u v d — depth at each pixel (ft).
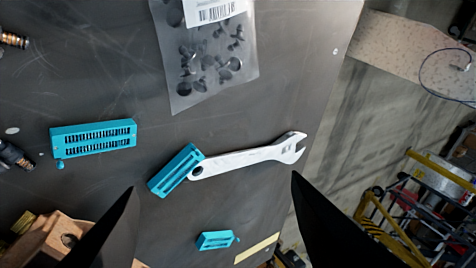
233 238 1.552
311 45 1.235
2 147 0.702
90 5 0.692
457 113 15.895
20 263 0.775
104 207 1.012
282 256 7.111
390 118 10.487
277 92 1.255
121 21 0.749
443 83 5.371
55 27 0.673
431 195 19.837
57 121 0.778
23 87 0.694
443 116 14.525
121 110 0.871
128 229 0.339
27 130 0.746
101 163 0.919
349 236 0.275
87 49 0.735
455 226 20.331
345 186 11.256
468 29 9.126
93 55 0.750
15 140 0.741
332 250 0.280
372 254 0.255
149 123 0.951
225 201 1.431
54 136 0.739
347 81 7.487
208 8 0.782
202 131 1.108
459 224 20.118
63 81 0.739
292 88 1.303
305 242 0.353
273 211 1.791
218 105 1.091
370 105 8.984
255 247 1.884
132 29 0.775
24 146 0.760
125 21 0.755
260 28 1.028
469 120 18.562
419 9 7.843
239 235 1.686
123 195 0.354
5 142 0.720
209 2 0.775
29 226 0.795
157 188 1.046
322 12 1.174
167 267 1.416
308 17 1.141
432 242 21.913
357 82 7.815
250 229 1.729
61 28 0.680
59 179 0.863
